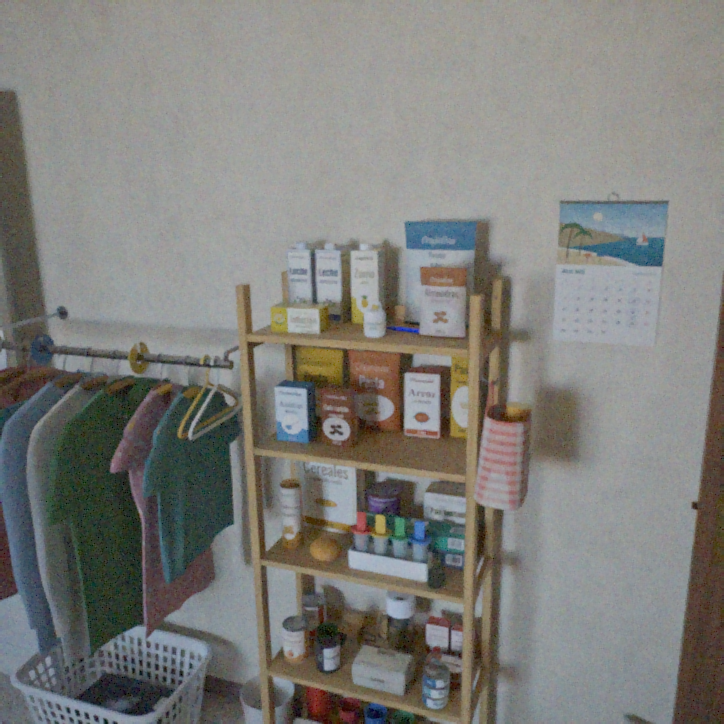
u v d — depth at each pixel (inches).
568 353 70.96
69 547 75.74
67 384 79.33
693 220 64.07
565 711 81.15
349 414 70.82
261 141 76.91
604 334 69.06
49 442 71.43
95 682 96.90
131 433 69.64
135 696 94.30
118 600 78.30
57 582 73.91
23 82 85.90
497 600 80.68
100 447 73.46
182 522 72.66
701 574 65.12
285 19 72.65
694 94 61.61
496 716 84.60
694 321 66.13
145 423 71.32
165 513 70.64
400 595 79.48
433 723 88.10
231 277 82.44
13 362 89.09
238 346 72.18
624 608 75.56
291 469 83.07
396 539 71.29
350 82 71.91
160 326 87.73
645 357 68.46
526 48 65.39
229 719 95.23
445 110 69.31
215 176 79.92
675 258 65.37
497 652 82.37
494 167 69.02
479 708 82.13
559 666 79.99
